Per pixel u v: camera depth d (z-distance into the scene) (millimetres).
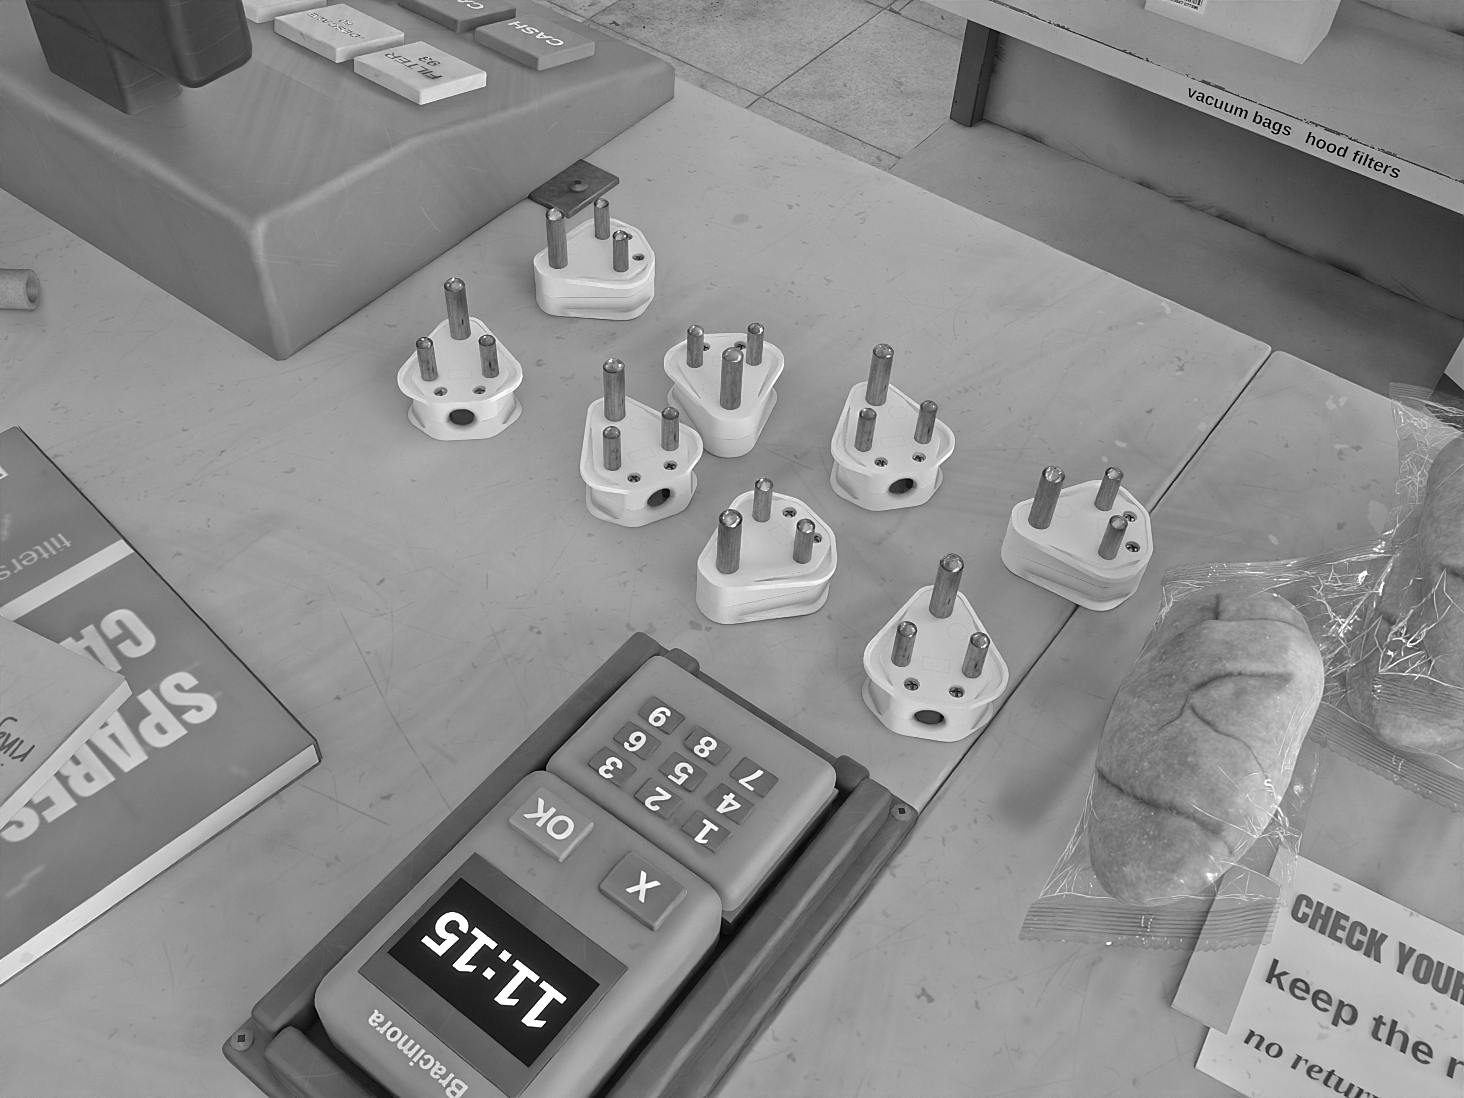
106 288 659
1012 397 635
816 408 626
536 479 591
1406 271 1945
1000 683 506
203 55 569
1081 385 643
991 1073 436
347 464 592
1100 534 553
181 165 598
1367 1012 453
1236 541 584
